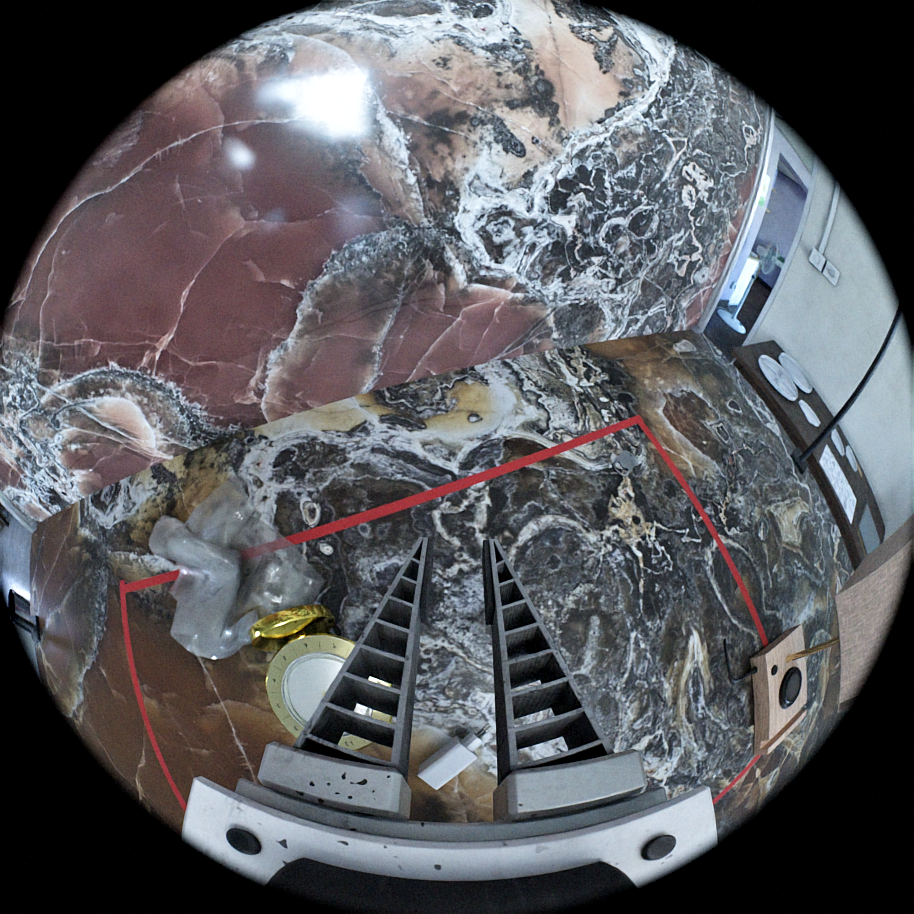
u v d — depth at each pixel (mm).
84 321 222
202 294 314
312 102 189
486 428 539
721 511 470
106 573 339
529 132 292
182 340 343
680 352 711
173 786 166
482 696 328
